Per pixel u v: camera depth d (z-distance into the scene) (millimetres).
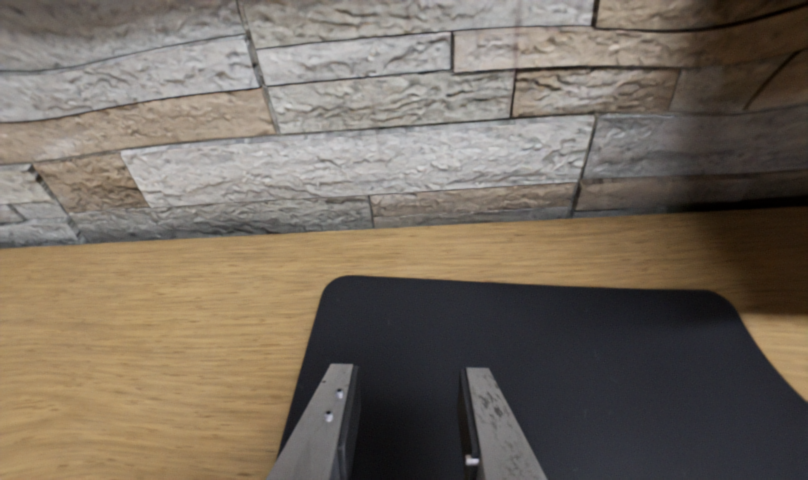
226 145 280
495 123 266
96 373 247
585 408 205
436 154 281
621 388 209
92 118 266
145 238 352
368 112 263
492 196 310
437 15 221
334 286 271
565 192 306
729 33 215
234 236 318
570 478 183
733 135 265
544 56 231
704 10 207
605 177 296
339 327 250
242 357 248
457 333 240
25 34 227
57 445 217
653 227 285
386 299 261
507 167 288
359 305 259
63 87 246
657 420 194
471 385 127
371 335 245
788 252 258
